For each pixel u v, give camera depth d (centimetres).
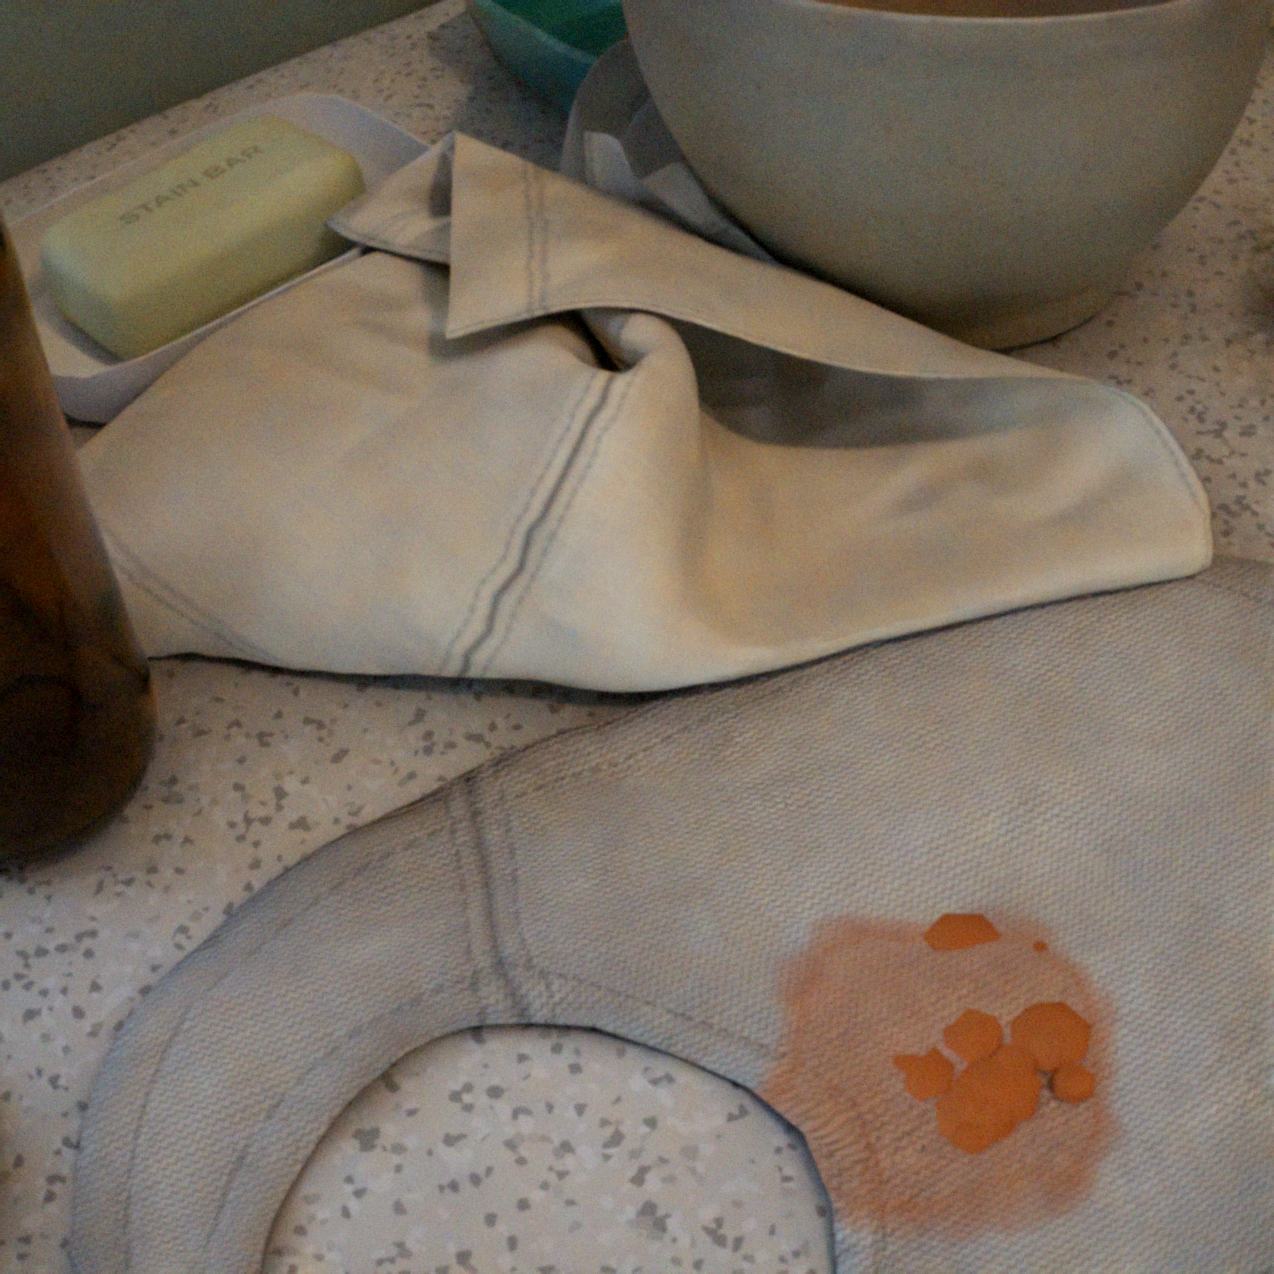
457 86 55.3
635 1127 30.6
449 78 55.8
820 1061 30.8
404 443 37.4
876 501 40.2
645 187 43.4
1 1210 29.9
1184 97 36.8
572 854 34.1
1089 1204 28.6
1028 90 35.6
